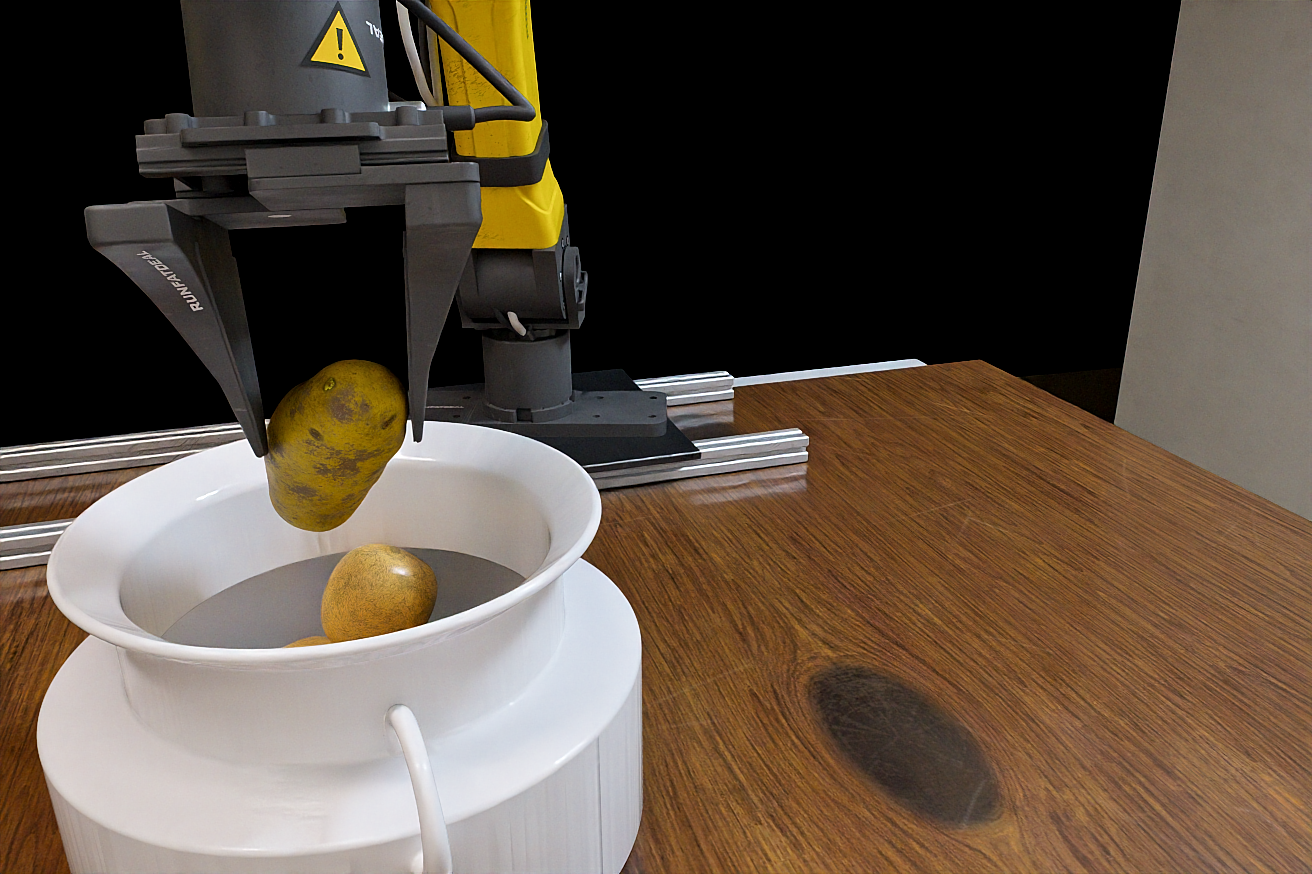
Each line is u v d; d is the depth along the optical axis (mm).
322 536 472
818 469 760
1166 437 1653
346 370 358
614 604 437
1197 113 1526
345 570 453
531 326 737
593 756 362
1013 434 821
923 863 405
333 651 305
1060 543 651
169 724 342
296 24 298
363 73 312
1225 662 529
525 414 752
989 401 892
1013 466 763
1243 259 1469
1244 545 646
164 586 415
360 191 297
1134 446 797
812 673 523
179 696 334
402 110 294
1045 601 586
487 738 350
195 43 304
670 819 428
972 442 807
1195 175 1541
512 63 603
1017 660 533
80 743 353
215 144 281
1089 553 638
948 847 413
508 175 644
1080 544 649
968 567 623
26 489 737
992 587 601
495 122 624
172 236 277
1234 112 1460
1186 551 640
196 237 311
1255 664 528
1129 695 504
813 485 734
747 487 732
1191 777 450
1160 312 1640
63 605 329
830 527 674
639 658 405
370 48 316
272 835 315
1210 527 669
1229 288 1499
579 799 360
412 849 320
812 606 583
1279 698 501
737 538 660
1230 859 406
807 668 527
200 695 330
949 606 582
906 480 741
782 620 570
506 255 694
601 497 718
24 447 756
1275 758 461
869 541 655
